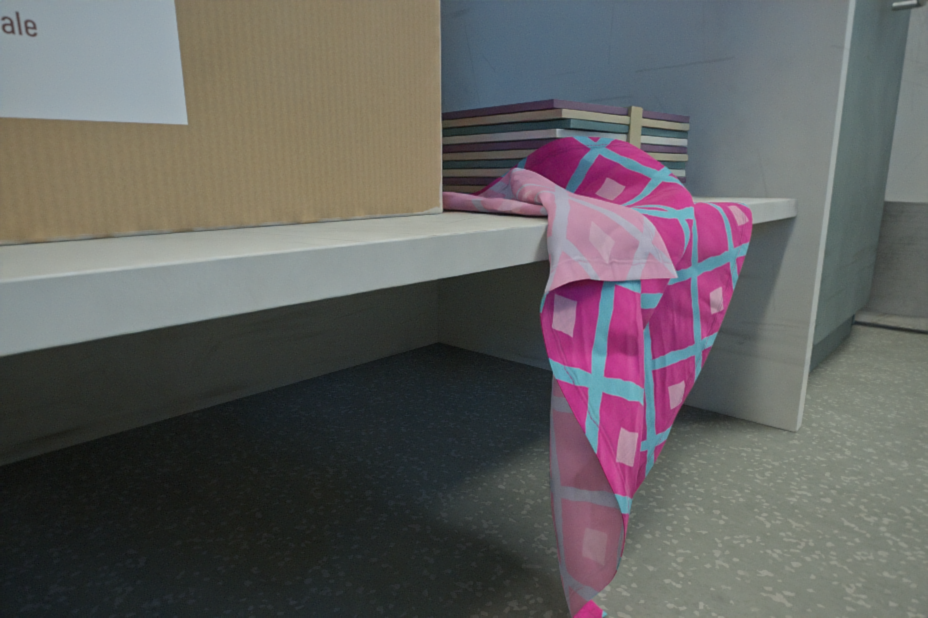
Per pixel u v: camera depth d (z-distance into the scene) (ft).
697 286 1.394
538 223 0.960
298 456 1.970
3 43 0.637
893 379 2.693
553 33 2.527
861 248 2.938
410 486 1.778
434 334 3.296
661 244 1.113
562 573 1.199
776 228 2.071
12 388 1.898
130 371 2.156
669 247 1.211
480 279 3.037
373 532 1.548
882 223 3.492
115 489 1.761
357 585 1.346
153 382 2.222
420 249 0.761
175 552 1.464
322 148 0.965
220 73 0.823
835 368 2.851
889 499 1.692
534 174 1.370
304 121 0.933
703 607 1.272
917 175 3.346
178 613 1.258
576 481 1.133
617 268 1.016
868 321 3.624
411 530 1.556
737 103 2.088
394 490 1.756
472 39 2.820
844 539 1.507
